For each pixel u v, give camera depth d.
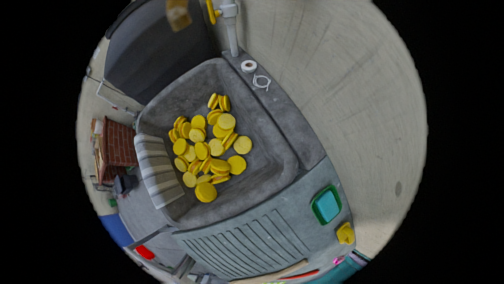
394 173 0.052
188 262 0.141
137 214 0.698
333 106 0.168
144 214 0.731
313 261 0.143
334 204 0.187
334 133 0.198
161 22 0.132
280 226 0.206
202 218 0.211
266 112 0.287
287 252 0.172
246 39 0.282
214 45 0.659
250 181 0.325
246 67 0.299
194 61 0.402
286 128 0.267
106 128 0.397
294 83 0.240
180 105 0.401
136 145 0.240
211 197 0.302
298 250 0.174
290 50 0.179
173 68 0.328
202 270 0.506
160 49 0.215
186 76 0.316
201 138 0.423
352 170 0.173
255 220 0.209
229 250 0.180
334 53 0.103
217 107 0.499
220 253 0.172
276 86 0.296
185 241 0.180
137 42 0.115
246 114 0.326
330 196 0.194
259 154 0.448
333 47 0.097
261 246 0.188
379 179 0.091
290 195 0.228
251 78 0.303
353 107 0.124
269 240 0.191
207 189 0.315
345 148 0.179
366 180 0.130
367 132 0.111
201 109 0.498
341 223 0.185
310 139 0.260
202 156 0.396
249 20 0.198
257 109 0.279
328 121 0.201
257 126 0.283
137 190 0.828
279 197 0.228
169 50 0.252
